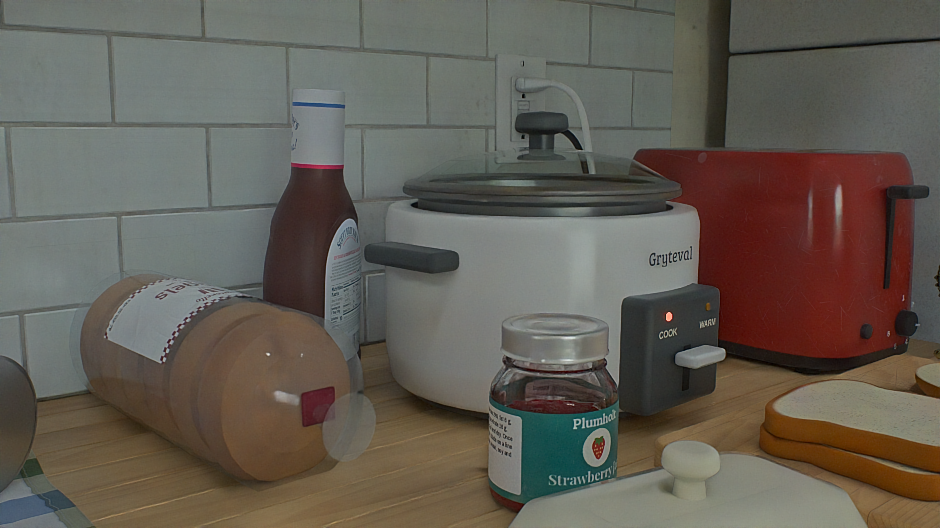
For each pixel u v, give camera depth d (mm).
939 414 505
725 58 1173
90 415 646
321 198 667
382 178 846
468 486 519
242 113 750
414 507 490
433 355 618
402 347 647
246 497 502
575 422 462
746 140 1095
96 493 506
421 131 868
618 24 1025
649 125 1080
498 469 484
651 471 385
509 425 473
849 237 738
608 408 473
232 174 751
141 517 475
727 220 802
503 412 476
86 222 680
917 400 533
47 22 646
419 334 626
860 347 758
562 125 669
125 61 684
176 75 711
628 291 591
